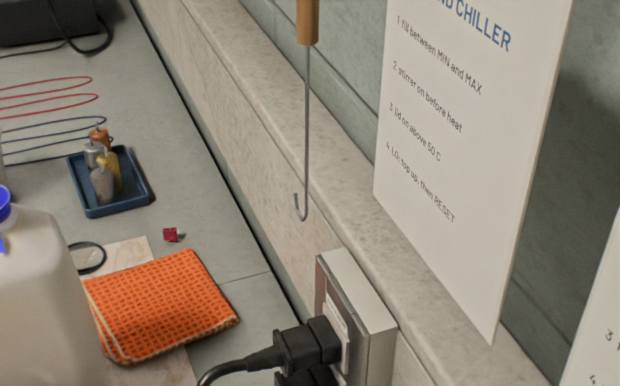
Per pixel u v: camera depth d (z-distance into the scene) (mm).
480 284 283
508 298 388
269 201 606
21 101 1138
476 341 387
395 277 424
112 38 1312
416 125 303
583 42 292
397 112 317
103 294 795
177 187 965
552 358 362
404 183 326
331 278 434
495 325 280
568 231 328
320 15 546
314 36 397
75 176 976
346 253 452
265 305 798
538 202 344
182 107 1125
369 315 411
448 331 392
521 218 248
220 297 789
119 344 740
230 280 828
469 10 248
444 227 300
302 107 574
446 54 268
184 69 827
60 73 1210
